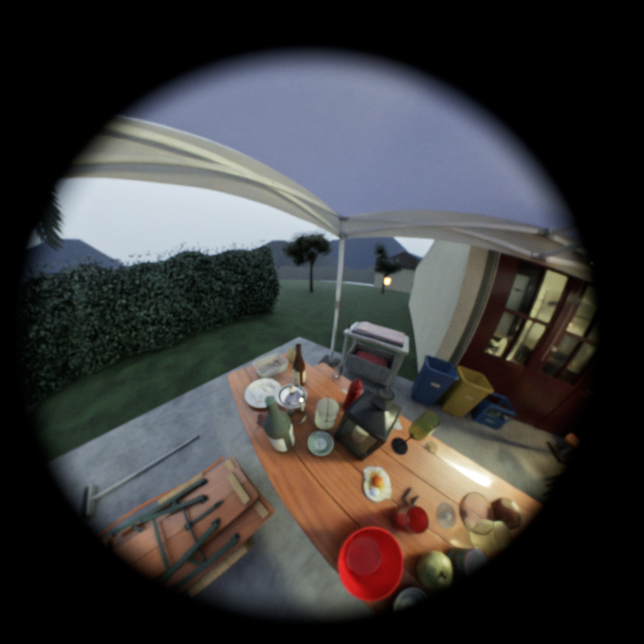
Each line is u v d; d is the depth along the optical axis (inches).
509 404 21.91
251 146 11.79
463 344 39.82
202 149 7.94
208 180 12.58
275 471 11.97
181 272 89.39
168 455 23.98
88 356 34.78
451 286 45.54
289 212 28.84
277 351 92.82
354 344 70.87
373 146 13.06
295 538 12.68
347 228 47.34
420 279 167.62
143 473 15.53
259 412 20.24
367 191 28.22
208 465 26.19
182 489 15.33
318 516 7.37
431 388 43.33
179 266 86.07
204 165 9.63
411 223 30.39
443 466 9.23
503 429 21.40
